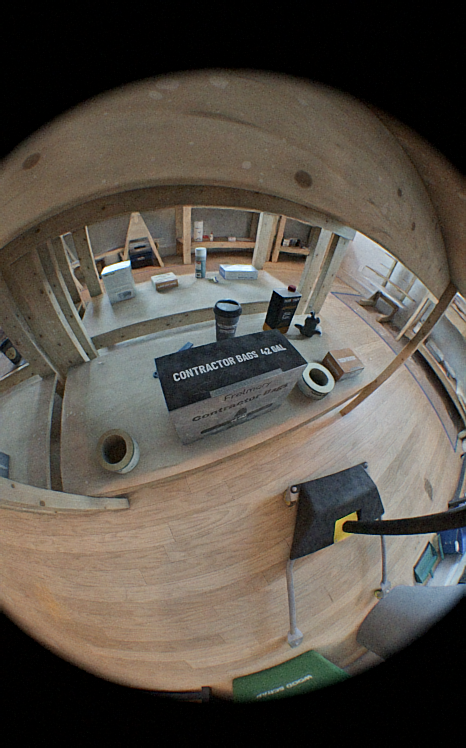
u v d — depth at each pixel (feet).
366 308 6.029
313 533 1.382
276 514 1.853
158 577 1.225
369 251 5.452
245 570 1.394
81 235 1.737
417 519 0.586
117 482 1.162
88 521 1.471
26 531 0.937
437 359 3.327
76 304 2.680
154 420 1.522
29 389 1.489
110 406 1.545
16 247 0.440
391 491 1.910
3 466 0.787
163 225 5.724
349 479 1.778
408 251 0.248
